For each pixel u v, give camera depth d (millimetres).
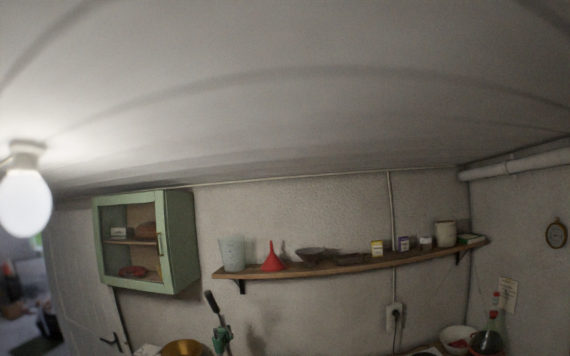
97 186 748
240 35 144
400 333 970
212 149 464
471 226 1013
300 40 158
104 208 859
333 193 1036
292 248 1020
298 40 158
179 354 848
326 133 425
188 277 882
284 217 1031
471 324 890
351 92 261
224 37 143
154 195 773
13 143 161
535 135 401
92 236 886
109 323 845
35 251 2756
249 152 525
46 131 192
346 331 979
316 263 946
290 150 542
